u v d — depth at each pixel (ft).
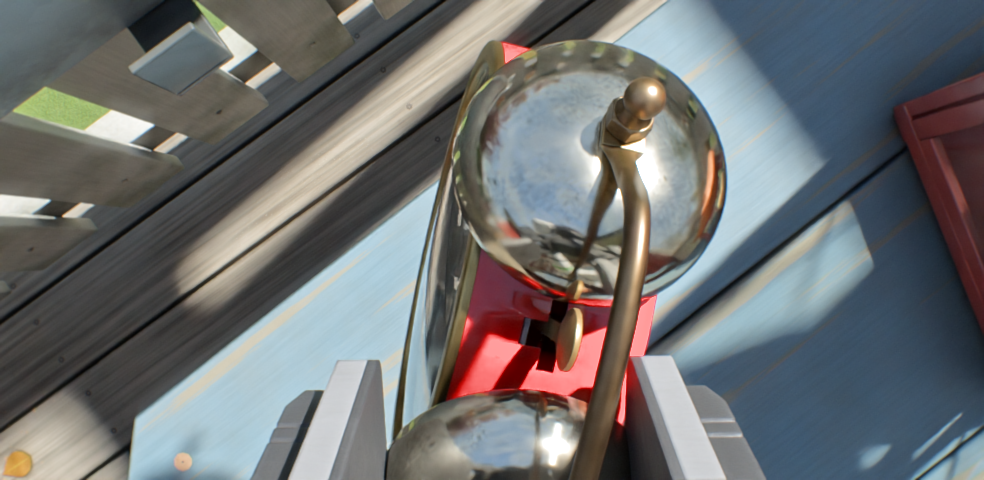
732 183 1.418
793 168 1.417
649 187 0.414
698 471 0.339
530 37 3.798
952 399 1.407
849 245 1.413
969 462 1.405
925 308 1.410
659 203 0.415
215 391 1.425
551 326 0.470
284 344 1.424
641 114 0.389
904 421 1.408
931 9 1.418
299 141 3.805
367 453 0.404
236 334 3.794
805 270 1.414
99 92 2.516
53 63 0.907
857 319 1.411
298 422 0.405
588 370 0.474
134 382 3.797
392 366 1.421
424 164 3.795
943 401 1.407
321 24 3.178
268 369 1.424
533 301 0.465
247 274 3.798
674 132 0.430
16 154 2.525
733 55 1.421
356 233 3.794
